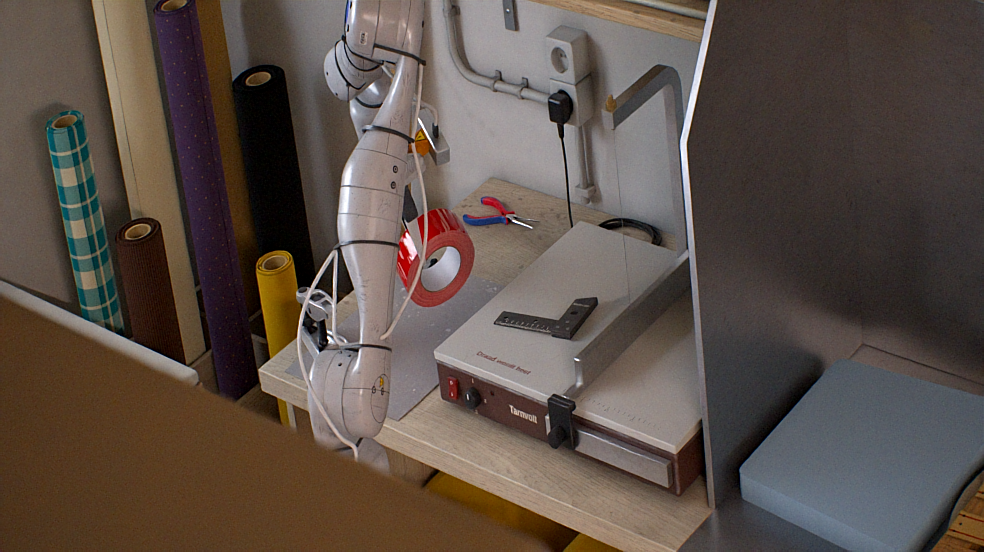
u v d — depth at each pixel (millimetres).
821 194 3234
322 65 4299
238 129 4347
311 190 4471
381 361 2923
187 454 374
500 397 3360
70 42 4282
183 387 392
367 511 352
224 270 4151
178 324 4082
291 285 4048
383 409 2933
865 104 3240
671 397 3223
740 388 3141
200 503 362
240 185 4368
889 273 3325
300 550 347
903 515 2993
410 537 345
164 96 4507
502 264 3798
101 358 405
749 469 3140
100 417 388
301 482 362
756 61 3028
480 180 4093
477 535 342
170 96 4025
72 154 4036
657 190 3778
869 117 3244
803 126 3159
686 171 2940
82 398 394
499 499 4117
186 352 4342
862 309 3391
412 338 3647
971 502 2949
